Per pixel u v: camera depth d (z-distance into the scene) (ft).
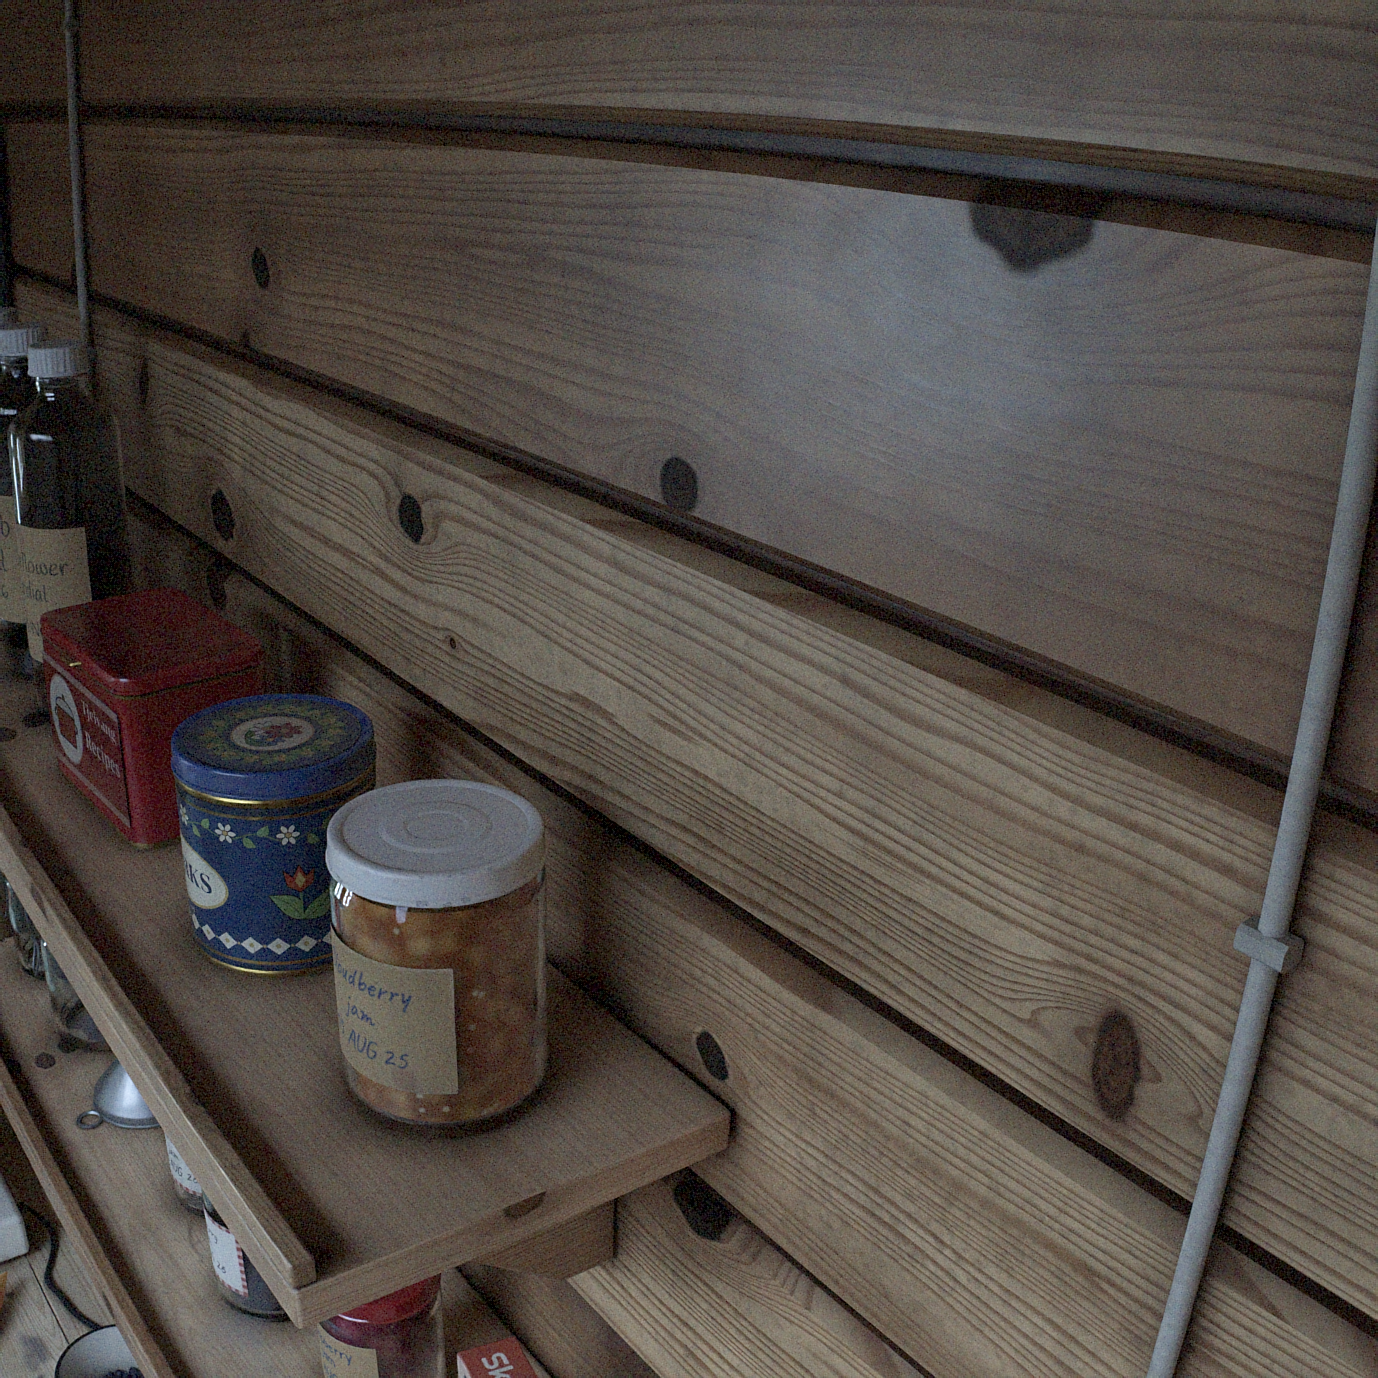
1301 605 1.186
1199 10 1.135
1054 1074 1.511
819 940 1.783
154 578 3.607
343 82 2.328
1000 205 1.351
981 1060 1.596
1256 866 1.267
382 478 2.475
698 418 1.775
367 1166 1.854
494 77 1.975
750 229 1.633
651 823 2.026
